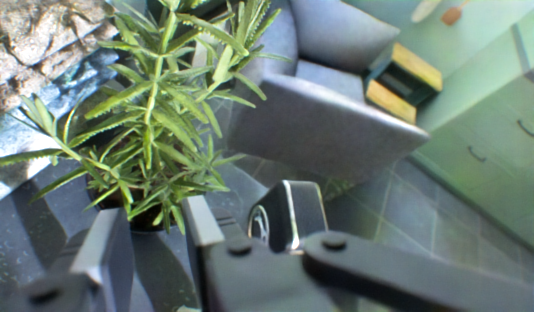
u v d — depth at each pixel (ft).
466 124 5.337
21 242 0.923
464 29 5.857
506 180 5.693
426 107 6.606
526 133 4.933
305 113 3.080
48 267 0.919
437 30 6.102
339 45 4.314
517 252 6.695
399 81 6.811
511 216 6.246
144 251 1.051
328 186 5.467
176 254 1.088
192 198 0.295
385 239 5.363
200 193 0.759
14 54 0.681
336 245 0.175
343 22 4.166
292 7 4.002
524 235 6.395
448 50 6.263
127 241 0.272
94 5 0.859
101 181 0.599
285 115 3.130
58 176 1.062
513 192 5.827
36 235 0.949
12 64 0.684
